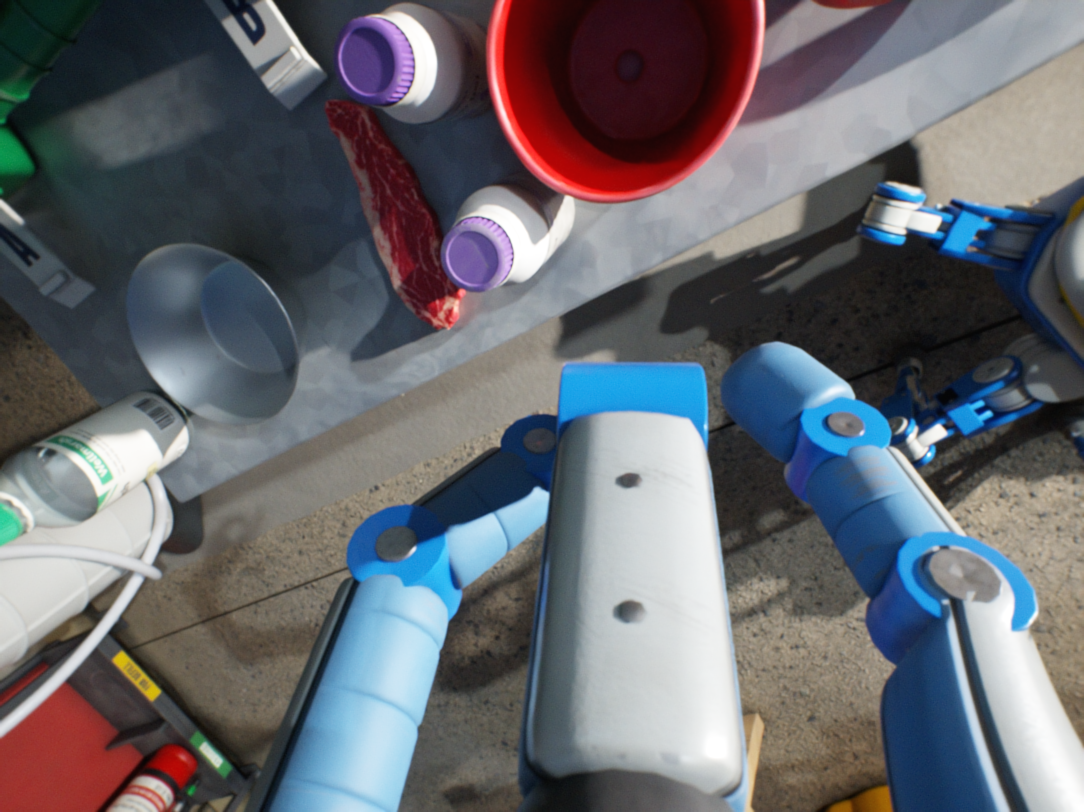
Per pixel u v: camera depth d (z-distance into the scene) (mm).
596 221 373
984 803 80
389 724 93
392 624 101
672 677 51
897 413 919
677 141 308
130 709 1986
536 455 124
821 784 1549
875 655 1351
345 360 454
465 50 283
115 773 2012
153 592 1810
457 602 121
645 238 371
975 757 82
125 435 454
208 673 1920
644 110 335
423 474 1414
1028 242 749
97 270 468
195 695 1986
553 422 130
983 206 746
